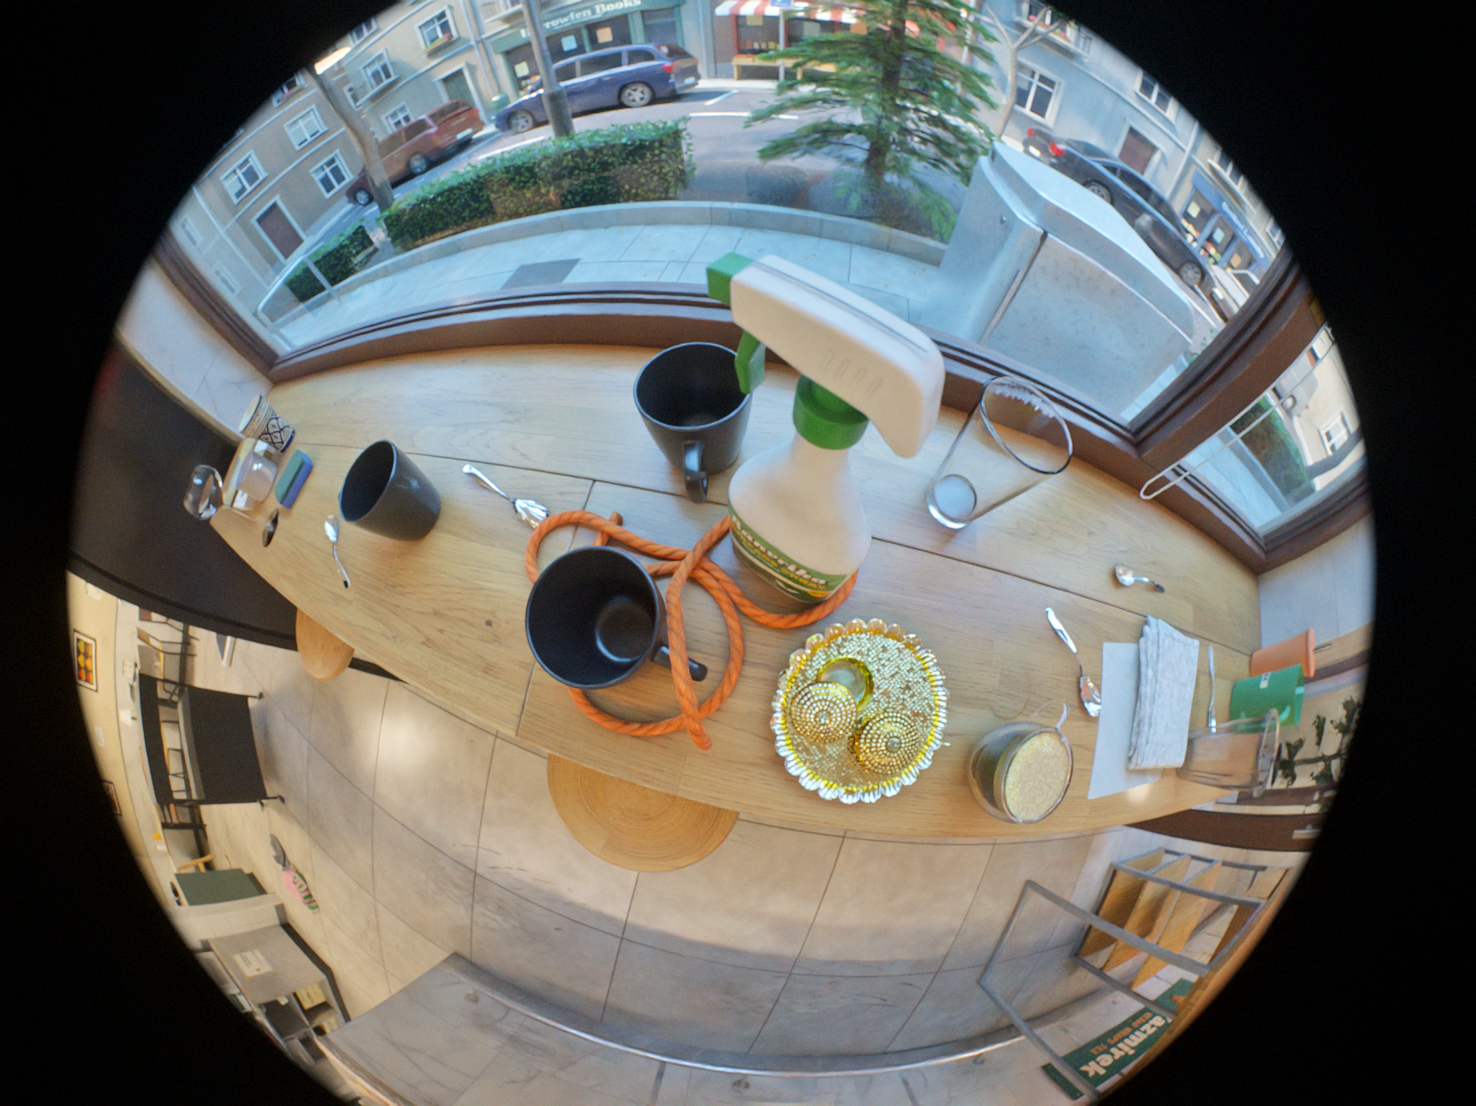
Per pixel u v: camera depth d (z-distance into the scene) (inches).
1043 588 13.52
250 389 20.02
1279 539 8.48
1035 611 13.30
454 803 41.45
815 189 70.62
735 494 10.30
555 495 15.62
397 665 13.98
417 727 44.43
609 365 17.40
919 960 32.38
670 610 11.01
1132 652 12.29
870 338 4.18
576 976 33.83
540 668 13.76
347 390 19.62
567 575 11.42
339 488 16.99
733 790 12.36
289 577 15.70
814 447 6.66
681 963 34.80
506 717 13.30
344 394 19.55
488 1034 19.87
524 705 13.44
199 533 19.28
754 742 12.78
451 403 17.68
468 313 16.98
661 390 13.78
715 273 4.73
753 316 4.90
